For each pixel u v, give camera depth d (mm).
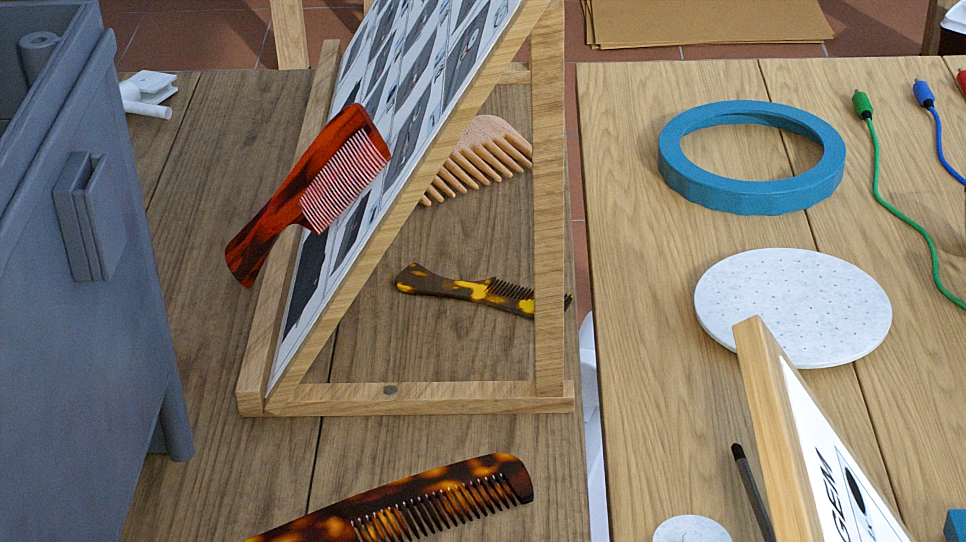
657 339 837
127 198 655
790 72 1112
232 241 883
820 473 366
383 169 756
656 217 946
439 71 735
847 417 774
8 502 500
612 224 941
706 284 861
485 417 784
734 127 1043
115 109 637
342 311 730
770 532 687
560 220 708
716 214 947
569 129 2658
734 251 910
